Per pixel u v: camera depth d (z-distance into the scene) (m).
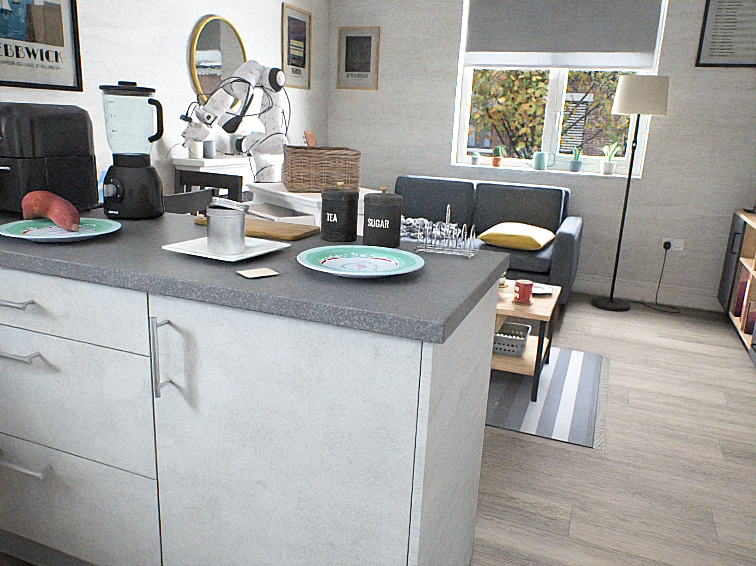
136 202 1.715
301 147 2.171
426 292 1.143
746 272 3.793
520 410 2.688
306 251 1.331
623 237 4.494
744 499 2.117
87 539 1.457
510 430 2.514
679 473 2.260
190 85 3.480
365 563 1.166
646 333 3.814
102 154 2.956
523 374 3.079
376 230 1.498
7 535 1.683
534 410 2.694
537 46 4.472
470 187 4.495
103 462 1.375
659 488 2.158
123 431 1.329
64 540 1.490
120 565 1.433
